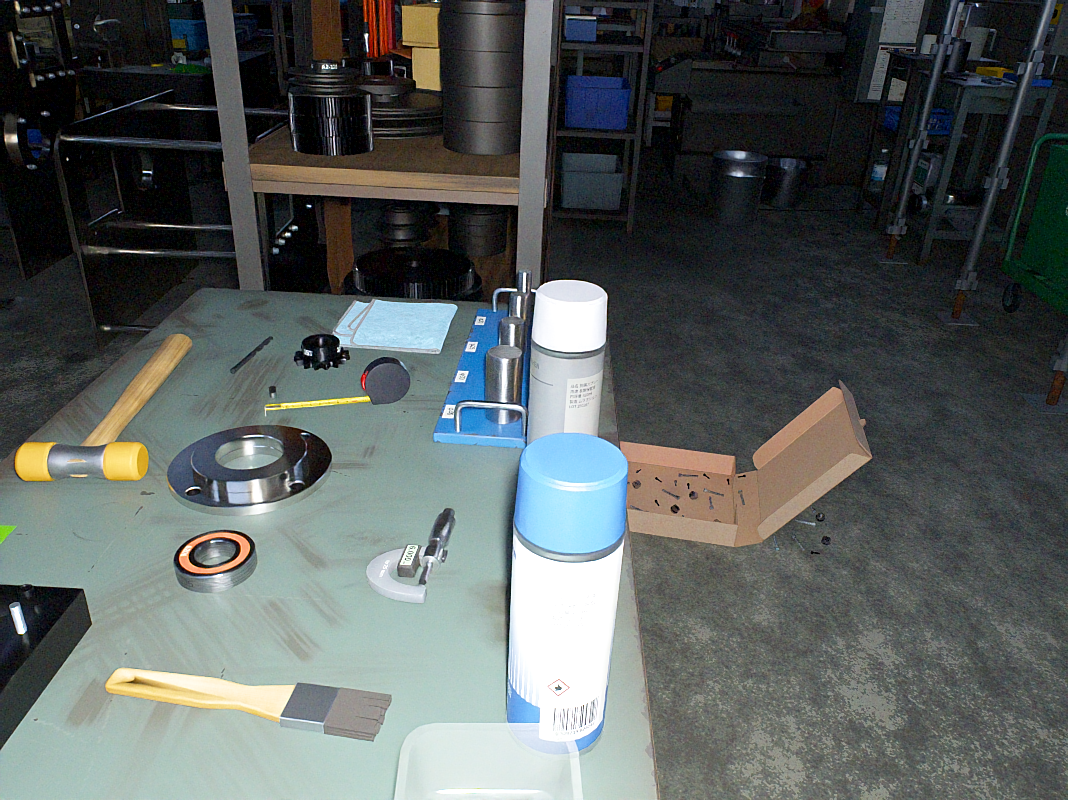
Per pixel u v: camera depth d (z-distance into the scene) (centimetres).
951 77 417.6
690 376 308.0
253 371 104.6
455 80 146.8
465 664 62.5
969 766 160.2
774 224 500.3
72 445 87.5
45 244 378.4
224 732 56.3
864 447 199.4
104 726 56.4
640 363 316.4
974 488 247.8
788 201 533.8
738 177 481.0
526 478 47.6
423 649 63.7
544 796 53.0
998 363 330.0
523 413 89.1
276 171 137.4
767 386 303.2
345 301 127.1
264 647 63.3
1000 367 326.6
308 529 76.4
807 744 162.9
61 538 73.9
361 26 1211.0
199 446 84.0
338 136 143.9
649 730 57.9
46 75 372.6
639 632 66.7
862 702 172.9
